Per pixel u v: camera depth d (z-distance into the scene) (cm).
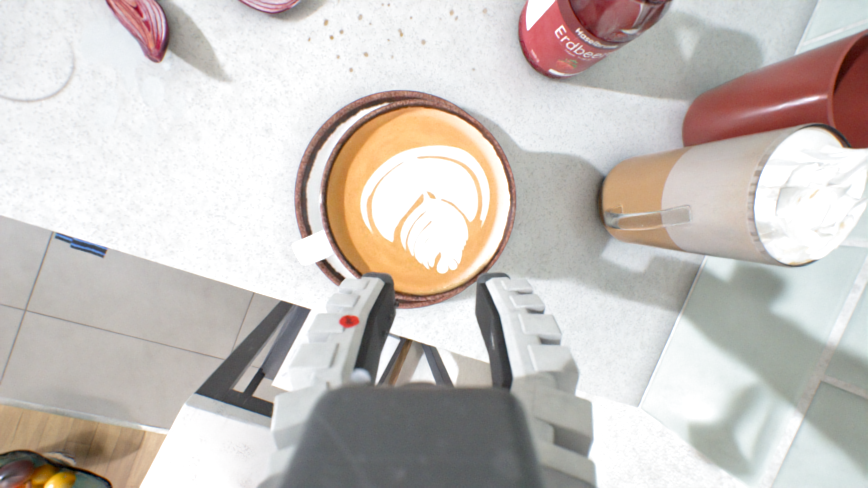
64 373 97.6
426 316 25.2
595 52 20.0
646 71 26.6
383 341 11.2
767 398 22.8
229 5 19.7
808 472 19.9
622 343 29.8
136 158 19.7
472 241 17.5
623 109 26.6
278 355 89.2
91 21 18.4
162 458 27.3
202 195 20.8
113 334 99.0
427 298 16.7
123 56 18.9
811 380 21.2
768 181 15.6
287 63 20.8
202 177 20.6
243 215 21.5
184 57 19.6
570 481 5.2
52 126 18.7
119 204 19.9
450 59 23.0
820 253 17.0
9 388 95.0
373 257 16.4
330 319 9.6
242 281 22.0
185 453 27.6
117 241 20.1
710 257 29.9
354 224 16.0
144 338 101.0
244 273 21.9
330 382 7.4
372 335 9.4
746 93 23.0
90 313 97.0
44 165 18.8
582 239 27.4
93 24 18.4
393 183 16.1
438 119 16.2
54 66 18.3
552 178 26.0
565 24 19.0
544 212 26.2
